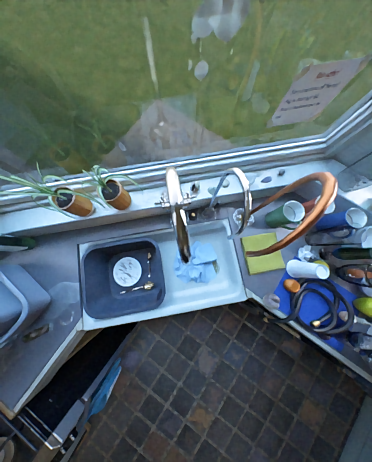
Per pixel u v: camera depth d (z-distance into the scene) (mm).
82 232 481
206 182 421
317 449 1151
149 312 453
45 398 476
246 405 1204
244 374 1241
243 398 1210
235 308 1328
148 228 483
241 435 1170
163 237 576
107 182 346
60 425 445
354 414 1189
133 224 485
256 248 461
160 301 432
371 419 1120
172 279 565
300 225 174
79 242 476
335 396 1210
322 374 1237
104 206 410
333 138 371
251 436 1167
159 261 452
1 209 393
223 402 1208
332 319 412
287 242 187
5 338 347
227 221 499
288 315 435
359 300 416
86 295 439
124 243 462
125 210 407
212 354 1266
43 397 475
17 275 419
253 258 456
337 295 424
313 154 416
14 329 352
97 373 640
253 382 1231
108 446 1160
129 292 555
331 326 403
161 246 586
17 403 403
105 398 757
